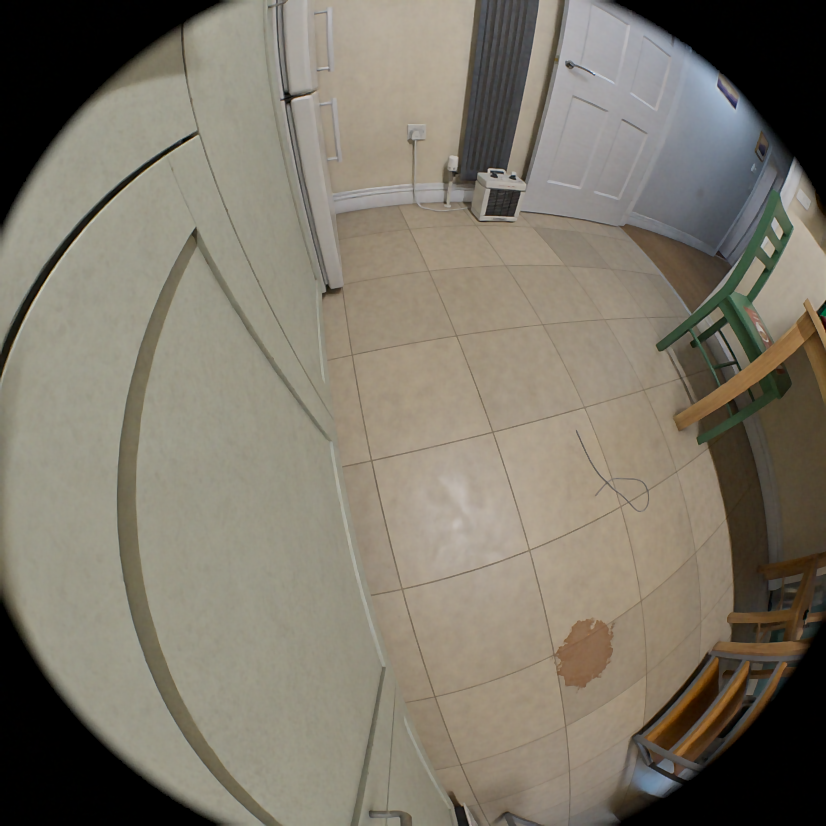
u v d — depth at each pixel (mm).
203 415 149
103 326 60
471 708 458
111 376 67
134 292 79
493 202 1086
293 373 370
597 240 1251
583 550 637
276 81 231
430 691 484
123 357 75
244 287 224
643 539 640
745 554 558
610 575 604
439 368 837
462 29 327
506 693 476
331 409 638
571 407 805
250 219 235
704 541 616
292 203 496
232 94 119
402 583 606
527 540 652
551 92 577
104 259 53
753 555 544
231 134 155
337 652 239
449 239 1109
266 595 161
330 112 686
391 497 688
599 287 1056
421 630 558
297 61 207
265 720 79
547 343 897
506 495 698
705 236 1461
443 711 455
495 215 1160
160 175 73
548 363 864
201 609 91
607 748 298
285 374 331
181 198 103
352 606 374
